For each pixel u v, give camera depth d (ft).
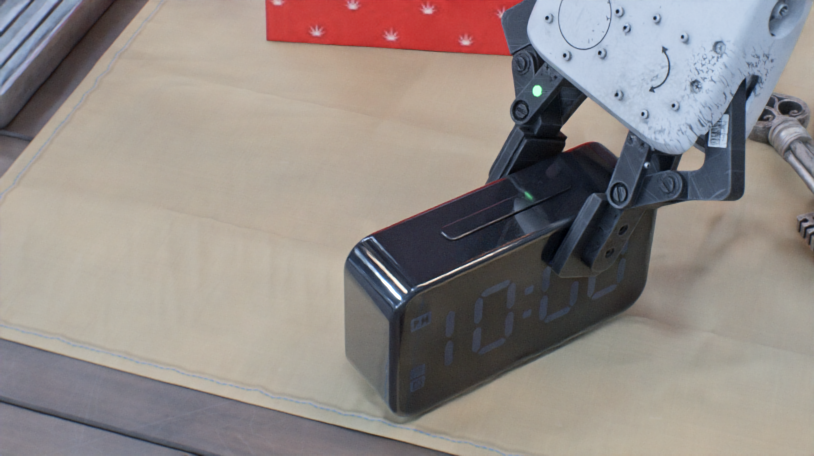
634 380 2.253
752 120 2.086
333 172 2.599
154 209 2.507
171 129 2.673
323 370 2.245
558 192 2.168
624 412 2.204
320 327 2.313
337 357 2.266
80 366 2.235
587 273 2.196
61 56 2.798
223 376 2.228
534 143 2.213
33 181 2.549
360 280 2.066
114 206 2.508
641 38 2.045
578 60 2.118
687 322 2.350
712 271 2.442
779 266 2.457
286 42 2.887
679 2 2.009
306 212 2.516
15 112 2.672
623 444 2.157
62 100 2.730
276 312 2.335
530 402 2.210
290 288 2.377
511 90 2.799
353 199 2.546
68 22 2.797
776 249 2.489
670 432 2.177
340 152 2.641
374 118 2.717
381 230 2.097
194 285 2.373
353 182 2.580
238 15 2.955
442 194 2.565
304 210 2.520
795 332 2.341
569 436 2.162
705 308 2.376
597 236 2.136
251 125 2.690
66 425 2.147
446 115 2.733
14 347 2.259
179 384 2.213
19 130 2.659
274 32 2.876
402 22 2.853
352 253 2.083
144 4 2.977
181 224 2.481
